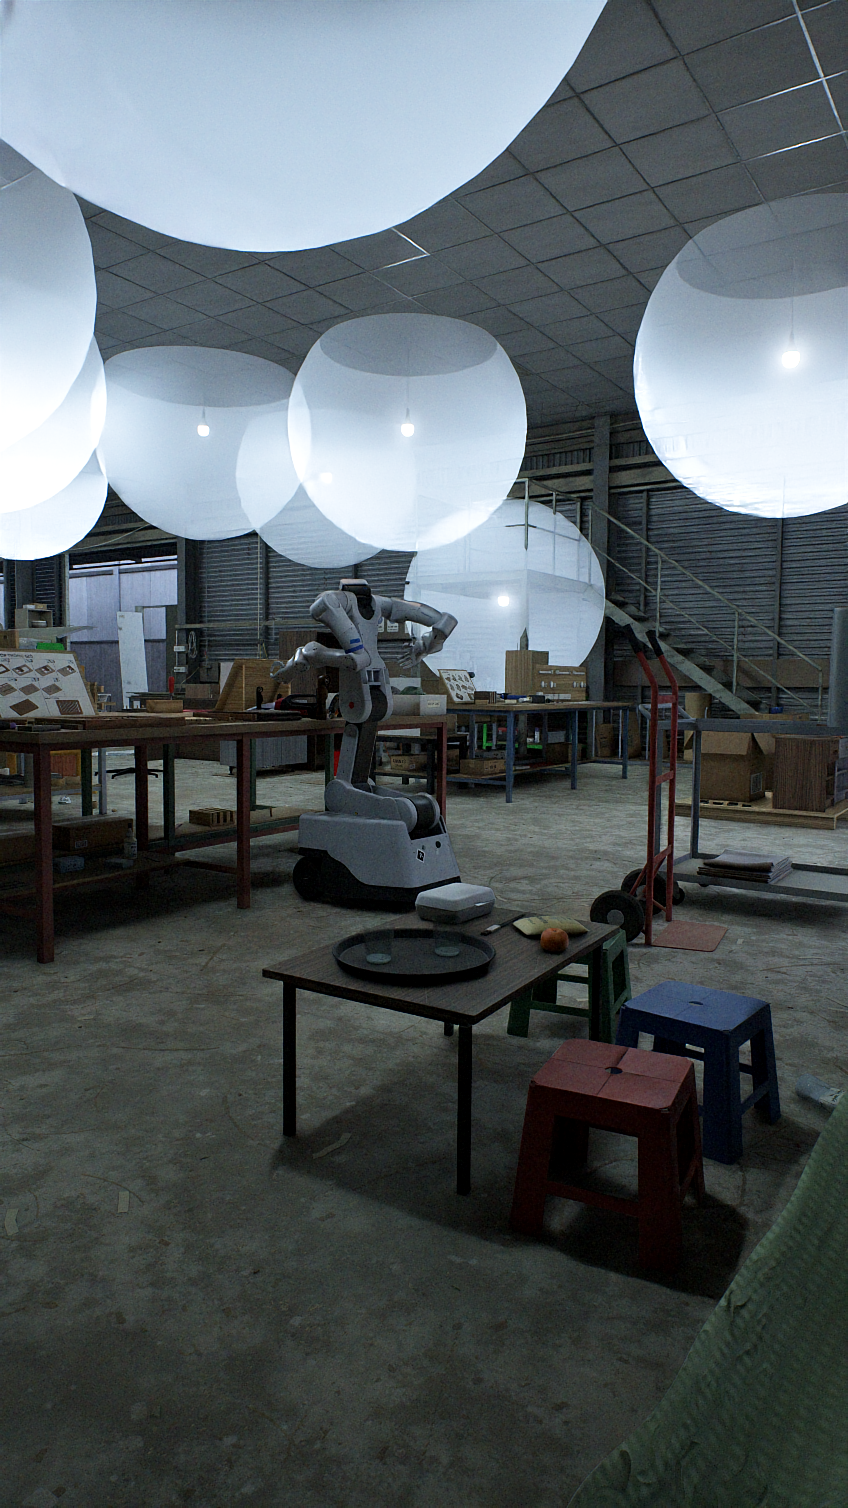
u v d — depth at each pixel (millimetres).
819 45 4904
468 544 10255
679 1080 1647
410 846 3884
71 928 3599
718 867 4013
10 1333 1367
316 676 9971
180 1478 1121
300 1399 1247
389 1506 1086
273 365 9946
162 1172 1819
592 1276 1512
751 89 5271
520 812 6977
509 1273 1518
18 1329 1376
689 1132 1768
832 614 10596
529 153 5928
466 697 7948
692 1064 1730
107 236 7090
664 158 5970
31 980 2972
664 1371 1304
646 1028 1992
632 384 10460
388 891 3858
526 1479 1125
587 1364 1316
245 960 3207
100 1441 1175
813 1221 817
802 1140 1972
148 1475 1125
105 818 4487
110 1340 1355
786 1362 641
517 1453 1163
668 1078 1655
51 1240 1595
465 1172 1740
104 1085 2207
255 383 10549
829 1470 543
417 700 4976
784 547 10858
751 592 11091
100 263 7553
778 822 6466
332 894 4218
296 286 7955
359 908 3962
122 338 9202
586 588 11417
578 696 9625
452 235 7023
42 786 3108
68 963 3154
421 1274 1513
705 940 3497
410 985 1840
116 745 3353
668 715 11707
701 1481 488
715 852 5377
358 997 1811
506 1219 1671
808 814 6335
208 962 3180
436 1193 1754
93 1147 1914
